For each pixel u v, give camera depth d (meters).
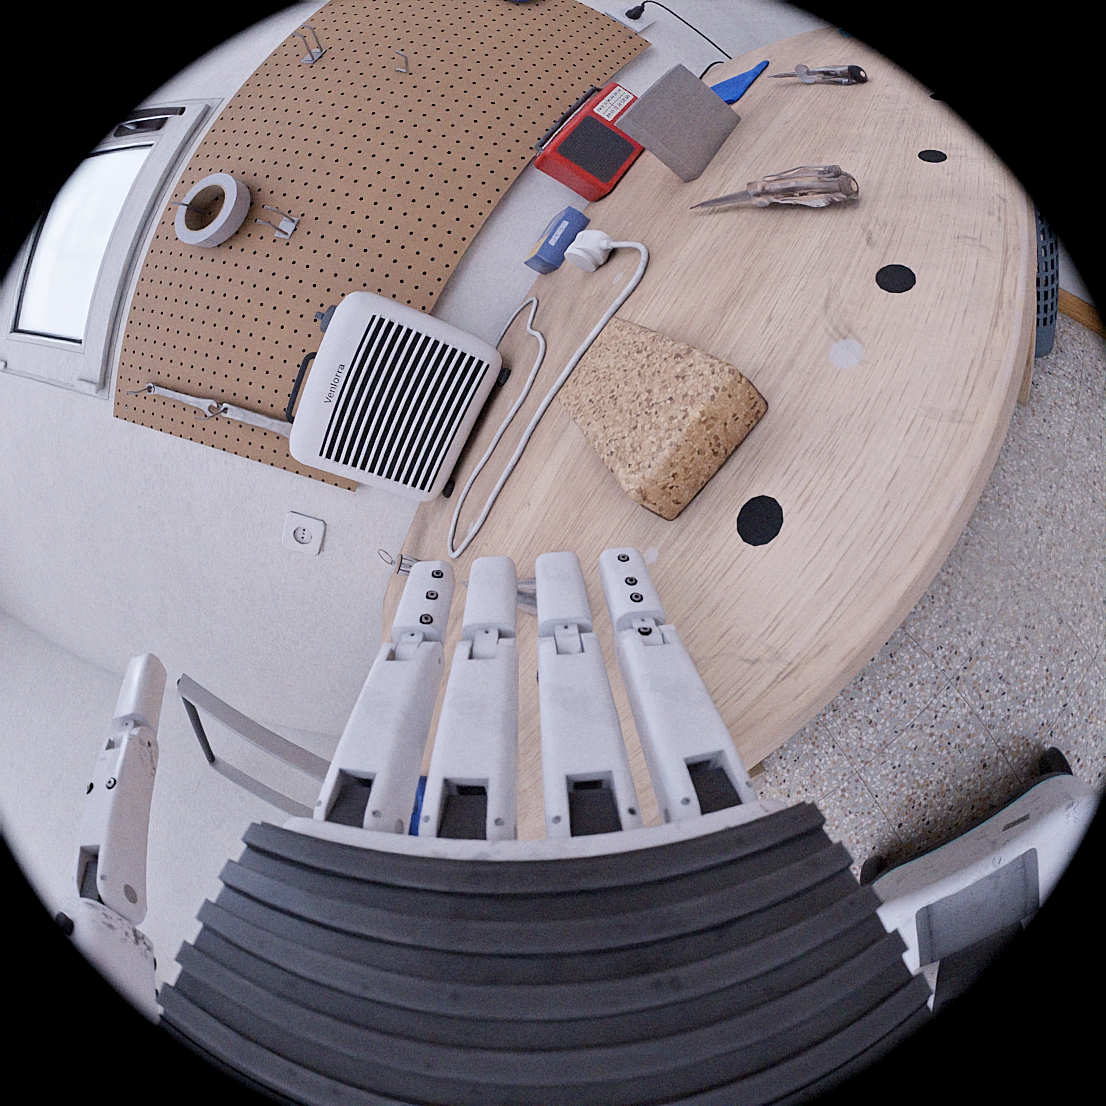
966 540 0.431
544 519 0.235
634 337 0.149
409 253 0.385
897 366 0.068
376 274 0.389
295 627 0.729
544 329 0.347
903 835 0.357
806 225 0.095
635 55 0.173
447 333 0.340
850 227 0.074
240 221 0.235
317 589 0.693
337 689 0.890
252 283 0.318
